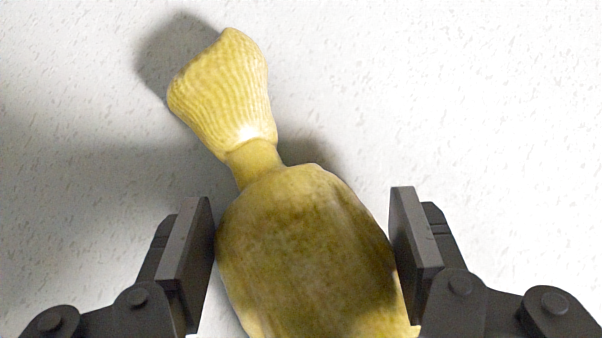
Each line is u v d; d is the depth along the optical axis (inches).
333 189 5.38
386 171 6.52
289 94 6.86
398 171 6.51
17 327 6.54
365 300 4.83
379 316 4.78
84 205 6.80
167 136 6.89
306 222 5.09
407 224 4.64
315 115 6.76
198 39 7.15
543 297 3.59
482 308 3.62
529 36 6.72
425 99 6.67
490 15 6.83
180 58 7.11
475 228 6.28
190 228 4.83
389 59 6.83
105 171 6.87
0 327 6.56
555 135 6.42
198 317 4.76
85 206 6.80
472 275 3.93
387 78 6.78
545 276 6.09
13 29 7.46
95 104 7.09
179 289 4.29
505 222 6.26
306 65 6.92
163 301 3.92
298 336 4.80
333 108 6.76
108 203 6.77
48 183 6.91
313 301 4.82
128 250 6.62
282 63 6.96
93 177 6.87
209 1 7.25
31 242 6.76
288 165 6.66
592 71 6.55
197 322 4.71
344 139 6.66
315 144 6.68
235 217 5.30
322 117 6.75
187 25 7.21
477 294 3.75
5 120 7.17
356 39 6.93
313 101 6.80
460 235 6.28
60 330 3.72
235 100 5.57
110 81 7.14
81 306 6.52
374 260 5.10
